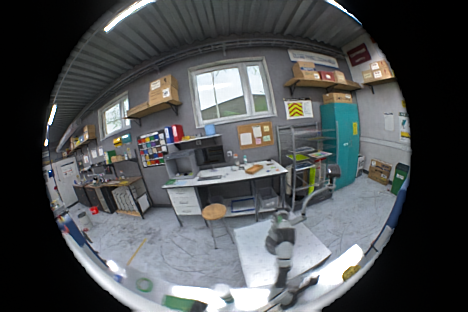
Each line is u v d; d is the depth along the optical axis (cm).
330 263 27.6
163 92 174.1
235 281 83.1
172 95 180.6
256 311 17.2
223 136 223.0
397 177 62.8
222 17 128.1
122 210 213.5
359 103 180.2
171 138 204.0
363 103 165.7
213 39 184.7
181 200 176.6
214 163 214.0
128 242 133.0
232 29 167.2
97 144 241.1
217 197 215.4
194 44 187.9
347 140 166.4
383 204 75.3
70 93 111.6
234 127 219.0
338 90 188.6
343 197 159.0
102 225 157.5
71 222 19.3
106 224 165.7
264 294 26.1
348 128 161.8
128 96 212.9
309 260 38.0
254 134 218.5
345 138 166.1
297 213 172.4
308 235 55.3
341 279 14.7
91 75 129.6
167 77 172.4
